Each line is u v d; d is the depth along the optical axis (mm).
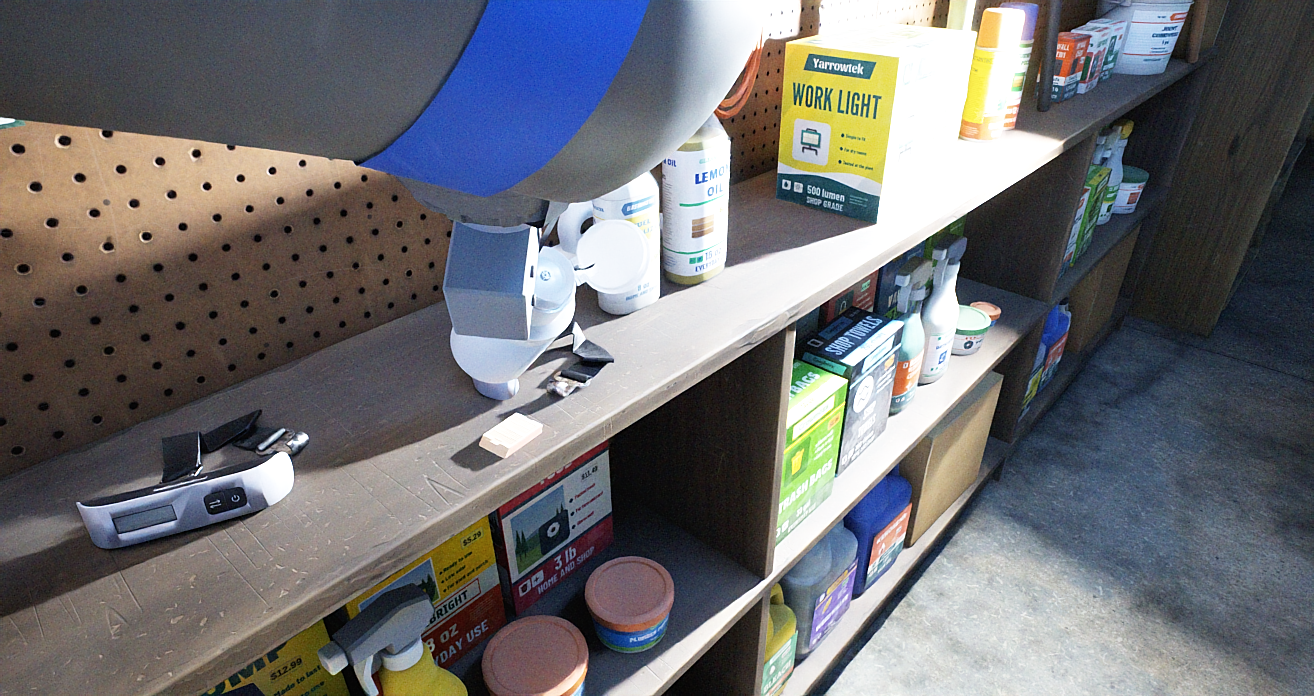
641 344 709
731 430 919
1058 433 2085
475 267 341
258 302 648
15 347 531
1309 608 1573
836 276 833
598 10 143
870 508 1362
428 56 131
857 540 1388
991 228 1671
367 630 598
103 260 552
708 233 789
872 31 1016
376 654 784
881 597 1451
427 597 637
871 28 1039
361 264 707
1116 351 2457
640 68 169
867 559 1414
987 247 1694
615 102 172
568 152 180
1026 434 2066
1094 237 1970
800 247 900
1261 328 2586
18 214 507
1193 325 2541
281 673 705
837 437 1069
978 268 1728
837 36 979
